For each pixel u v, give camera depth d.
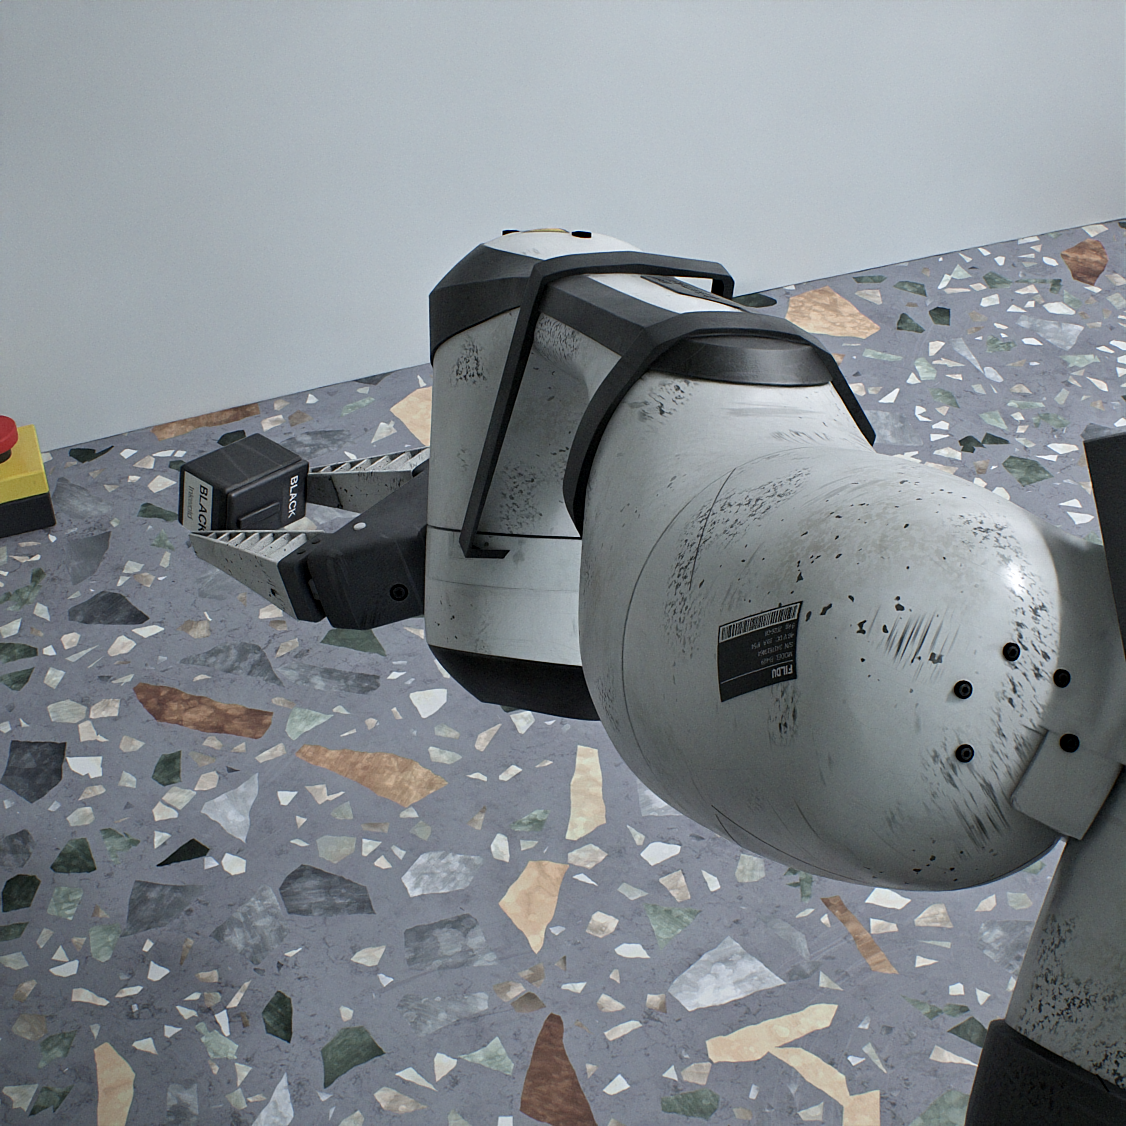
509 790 1.365
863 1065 1.175
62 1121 1.164
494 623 0.769
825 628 0.462
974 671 0.453
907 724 0.453
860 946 1.246
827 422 0.596
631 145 1.697
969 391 1.696
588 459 0.623
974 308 1.795
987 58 1.755
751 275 1.813
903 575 0.459
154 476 1.653
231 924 1.282
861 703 0.455
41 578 1.558
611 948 1.255
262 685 1.454
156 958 1.261
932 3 1.705
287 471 1.072
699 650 0.501
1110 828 0.451
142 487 1.642
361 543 0.947
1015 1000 0.467
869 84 1.734
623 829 1.333
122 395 1.680
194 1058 1.199
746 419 0.586
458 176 1.663
